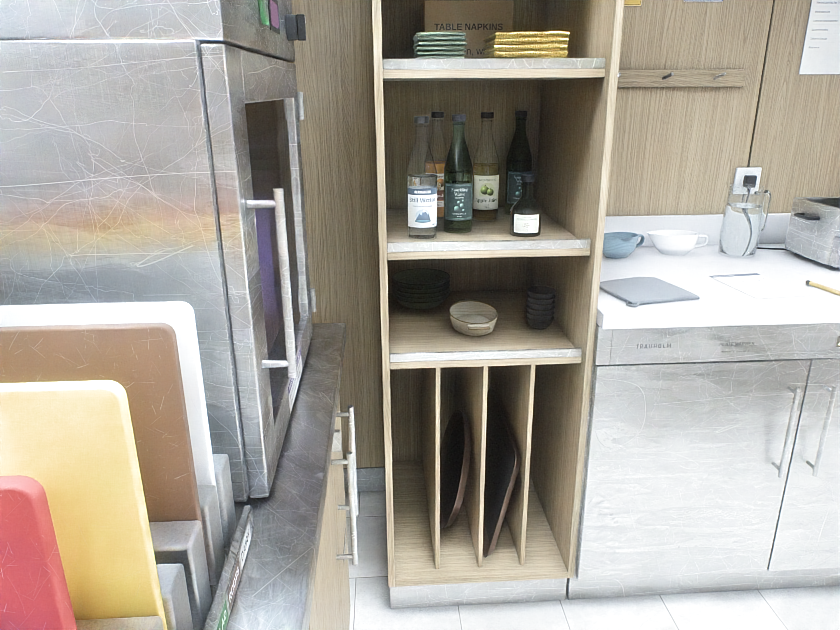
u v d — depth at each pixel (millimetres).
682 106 2031
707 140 2071
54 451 471
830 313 1557
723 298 1625
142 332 573
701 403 1640
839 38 1990
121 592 516
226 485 736
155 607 523
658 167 2089
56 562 367
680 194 2123
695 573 1819
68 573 507
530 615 1850
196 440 679
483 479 1744
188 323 637
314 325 1458
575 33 1617
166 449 612
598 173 1473
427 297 1947
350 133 1995
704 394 1632
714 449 1687
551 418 1952
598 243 1505
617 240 1965
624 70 1970
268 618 653
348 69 1934
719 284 1740
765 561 1820
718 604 1885
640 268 1896
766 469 1718
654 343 1576
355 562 1305
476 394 1774
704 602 1893
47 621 372
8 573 360
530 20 1905
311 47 1908
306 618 672
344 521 1556
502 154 2027
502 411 2017
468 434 1894
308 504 832
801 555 1822
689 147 2075
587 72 1411
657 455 1683
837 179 2140
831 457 1719
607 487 1705
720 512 1755
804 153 2104
